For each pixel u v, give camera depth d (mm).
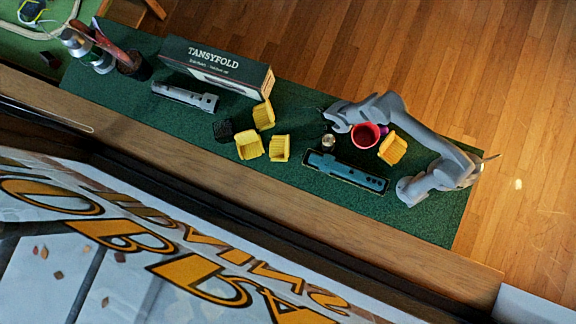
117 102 1394
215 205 1235
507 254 1592
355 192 1189
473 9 1829
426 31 1846
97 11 1612
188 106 1342
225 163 1278
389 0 1910
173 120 1341
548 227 1585
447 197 1141
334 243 1169
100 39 1096
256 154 1258
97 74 1434
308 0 1984
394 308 1128
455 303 1062
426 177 881
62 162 1414
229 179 1264
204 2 2088
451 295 1085
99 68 1402
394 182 1175
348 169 1119
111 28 1466
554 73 1705
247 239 1197
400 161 1185
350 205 1184
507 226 1614
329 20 1942
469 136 1715
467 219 1647
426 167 1168
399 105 743
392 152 1187
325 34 1930
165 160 1316
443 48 1815
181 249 1831
